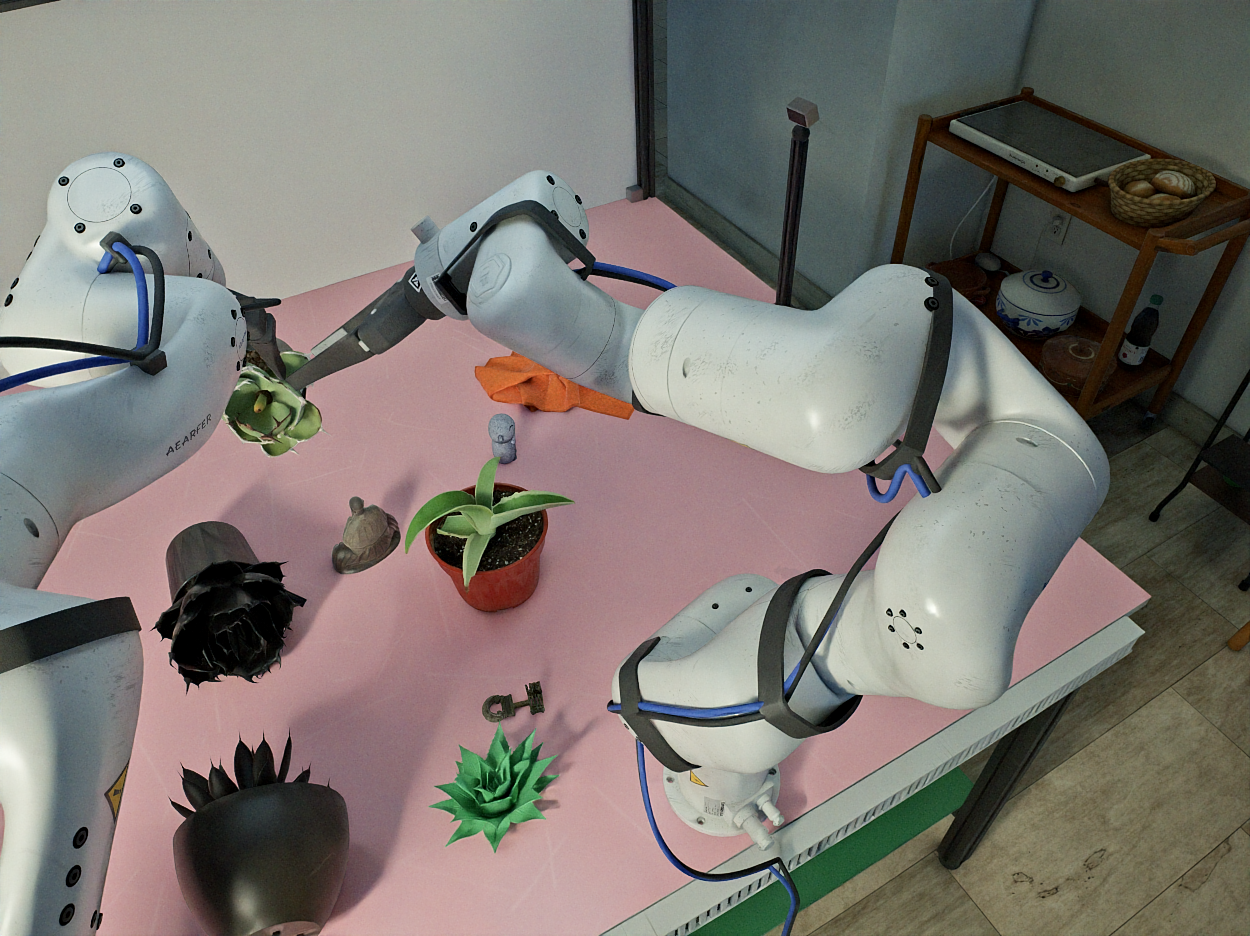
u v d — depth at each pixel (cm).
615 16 161.1
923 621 42.2
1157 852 168.8
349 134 150.6
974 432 49.8
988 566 41.8
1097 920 160.1
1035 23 252.4
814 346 44.5
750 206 322.6
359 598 111.0
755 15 278.2
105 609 34.4
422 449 131.2
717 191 339.3
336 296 163.2
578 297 62.2
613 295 160.2
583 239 66.3
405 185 161.5
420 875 85.4
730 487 123.3
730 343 47.5
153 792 92.3
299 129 145.9
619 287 162.1
